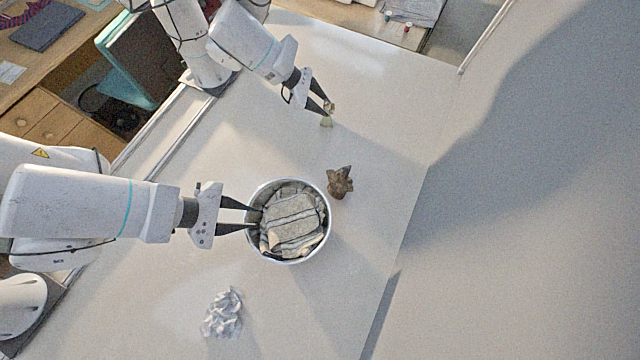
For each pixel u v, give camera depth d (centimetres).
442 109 87.8
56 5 130.2
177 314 64.9
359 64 95.9
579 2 37.0
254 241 62.7
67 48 121.6
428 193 67.1
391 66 95.4
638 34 24.2
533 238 25.4
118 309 65.4
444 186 57.5
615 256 17.5
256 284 67.4
